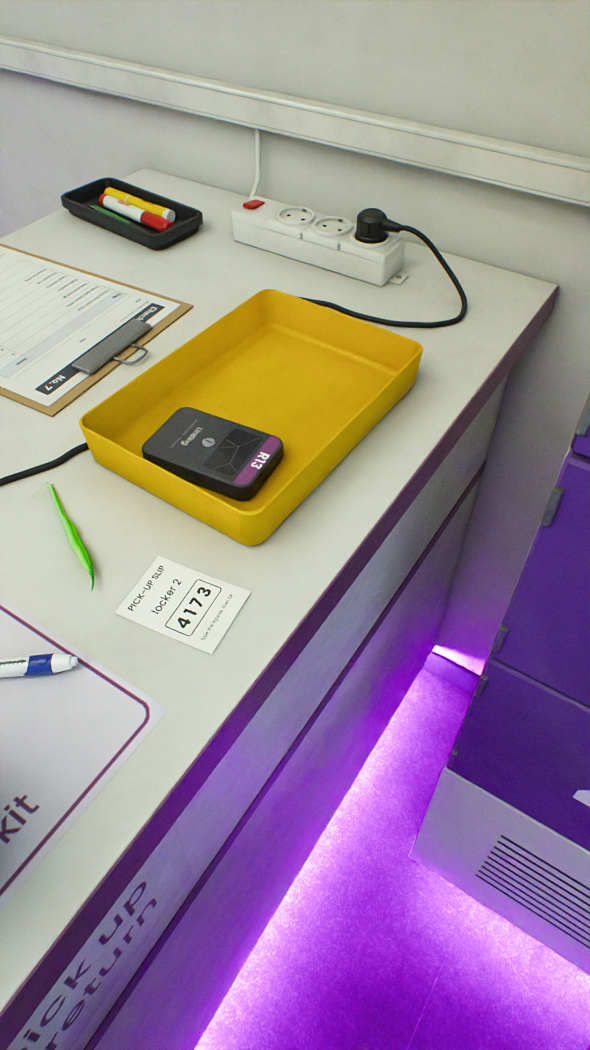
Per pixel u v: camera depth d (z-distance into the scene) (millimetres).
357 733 1057
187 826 555
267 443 586
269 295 718
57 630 485
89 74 973
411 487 597
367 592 746
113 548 536
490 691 710
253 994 1101
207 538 543
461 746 815
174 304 772
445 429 631
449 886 1206
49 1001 458
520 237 803
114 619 492
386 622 898
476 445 931
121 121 1025
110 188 947
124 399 607
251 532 517
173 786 412
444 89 748
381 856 1240
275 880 979
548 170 719
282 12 794
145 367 697
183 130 973
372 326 667
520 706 697
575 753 695
